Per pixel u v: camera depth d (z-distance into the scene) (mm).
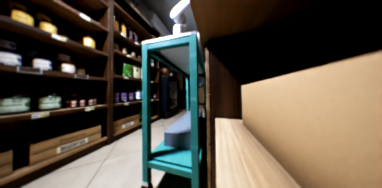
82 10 1041
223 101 363
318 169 78
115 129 1085
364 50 248
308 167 87
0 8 640
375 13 243
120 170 659
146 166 483
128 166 694
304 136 90
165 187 536
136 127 1353
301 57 290
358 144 56
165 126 1515
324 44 273
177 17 620
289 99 107
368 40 246
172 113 2157
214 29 325
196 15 265
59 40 698
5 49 522
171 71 3202
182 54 644
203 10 250
